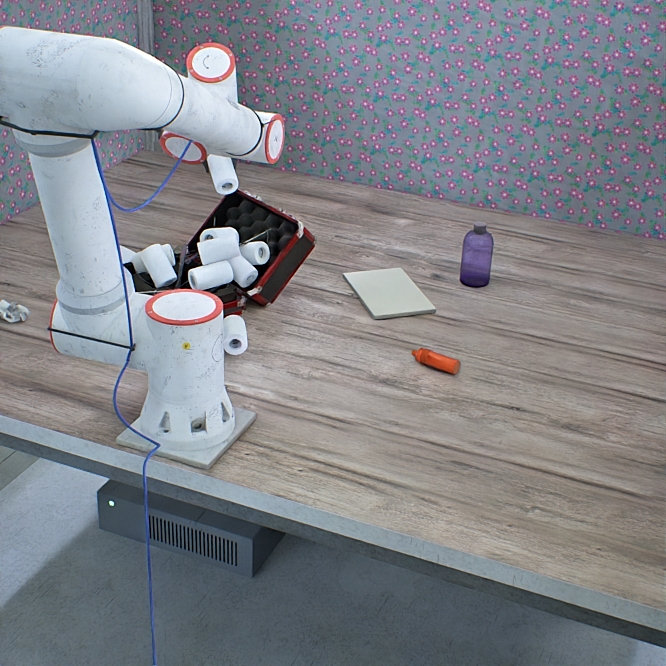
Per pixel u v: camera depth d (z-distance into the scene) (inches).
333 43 103.40
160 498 97.24
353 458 66.37
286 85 107.23
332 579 95.00
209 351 63.81
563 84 96.41
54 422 68.64
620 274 91.95
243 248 83.67
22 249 91.85
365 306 84.39
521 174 101.49
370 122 105.34
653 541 60.34
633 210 98.71
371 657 86.95
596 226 100.73
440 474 65.23
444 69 100.15
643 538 60.54
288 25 104.45
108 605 91.07
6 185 96.04
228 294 81.06
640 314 85.36
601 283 90.21
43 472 107.33
